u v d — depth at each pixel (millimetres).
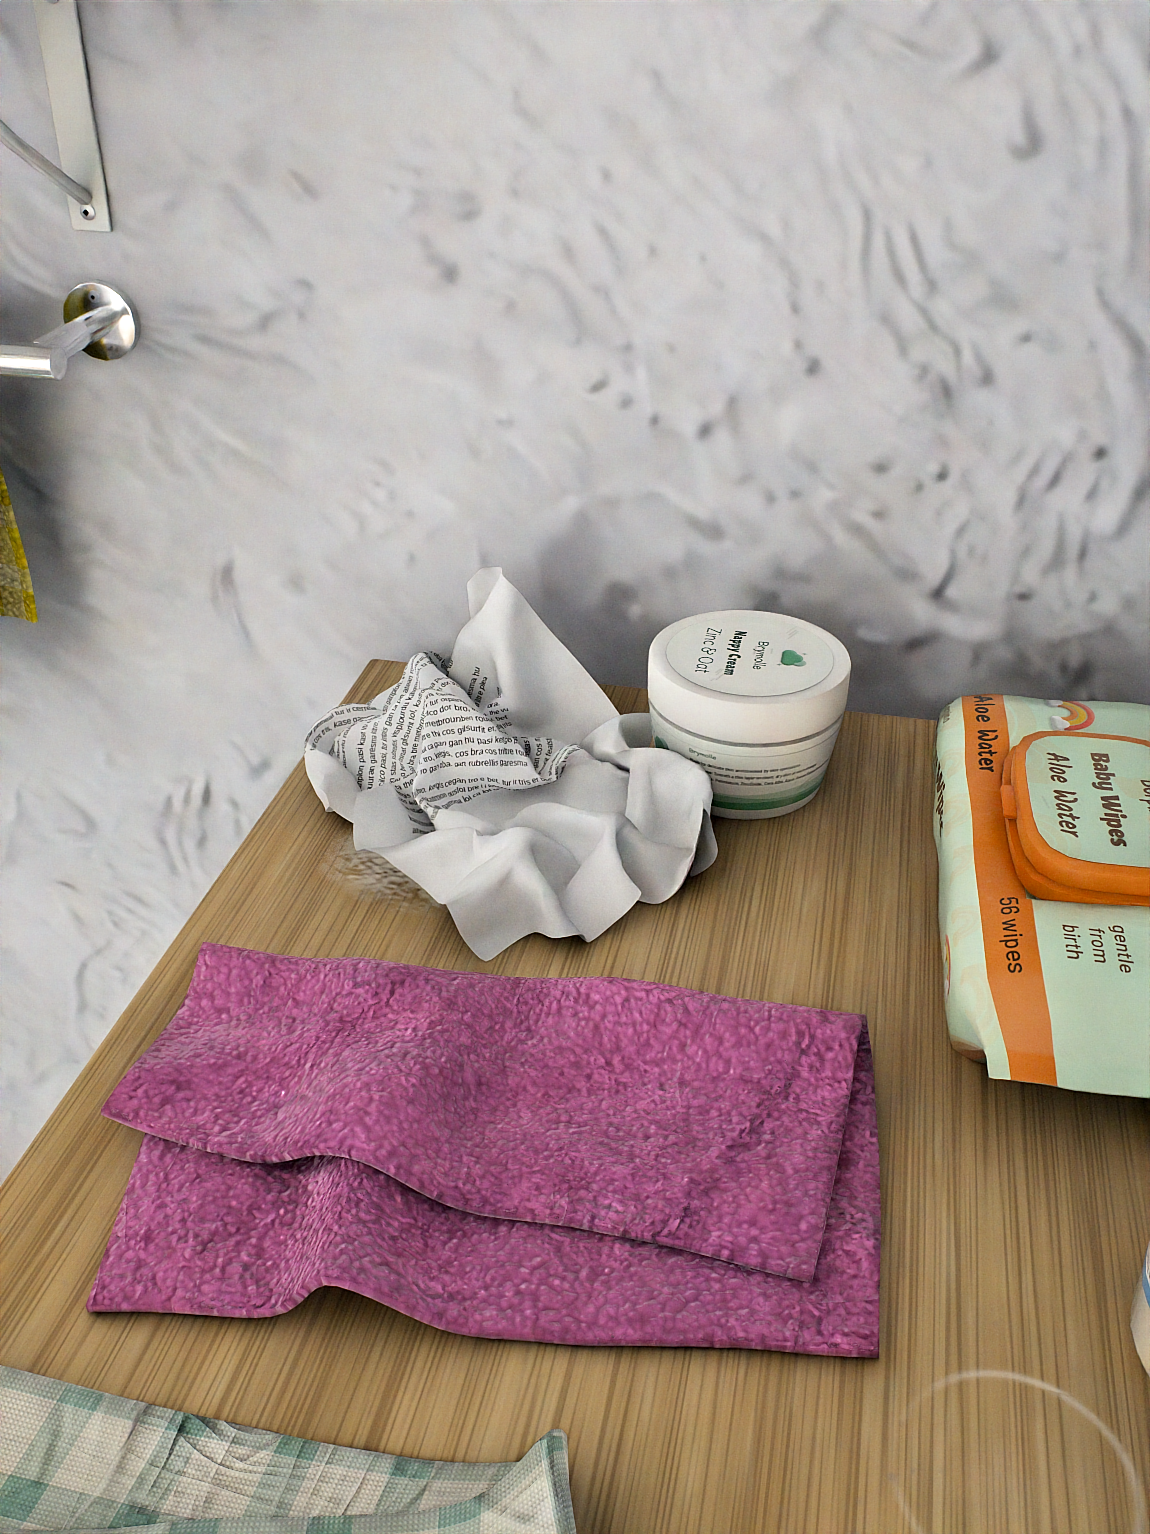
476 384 612
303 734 728
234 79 566
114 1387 347
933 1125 419
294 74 560
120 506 680
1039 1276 375
